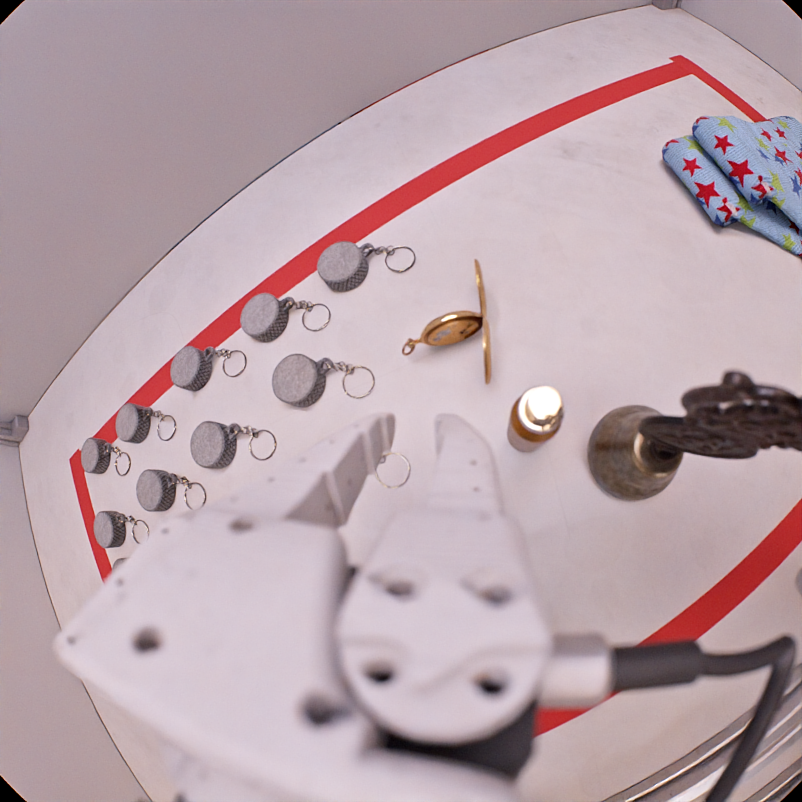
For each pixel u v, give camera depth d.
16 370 0.270
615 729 0.148
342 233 0.250
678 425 0.096
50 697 0.196
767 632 0.136
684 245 0.192
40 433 0.309
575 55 0.241
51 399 0.311
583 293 0.203
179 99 0.189
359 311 0.234
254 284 0.260
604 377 0.192
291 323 0.245
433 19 0.218
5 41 0.076
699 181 0.177
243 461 0.234
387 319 0.228
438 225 0.233
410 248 0.233
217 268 0.274
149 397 0.267
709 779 0.100
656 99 0.215
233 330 0.256
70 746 0.176
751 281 0.177
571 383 0.196
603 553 0.175
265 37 0.181
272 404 0.236
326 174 0.267
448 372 0.213
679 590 0.159
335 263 0.229
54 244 0.213
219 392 0.249
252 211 0.278
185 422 0.252
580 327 0.200
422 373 0.217
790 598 0.135
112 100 0.159
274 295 0.253
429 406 0.212
